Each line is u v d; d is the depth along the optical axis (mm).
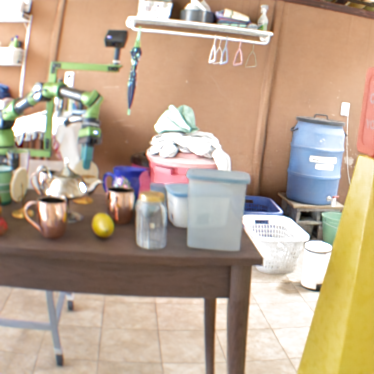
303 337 2217
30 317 1737
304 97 4114
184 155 2791
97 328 1854
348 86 4271
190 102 3695
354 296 1240
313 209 3829
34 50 2999
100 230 1006
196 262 1044
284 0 3911
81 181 1101
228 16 3401
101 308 2050
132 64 3116
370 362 1296
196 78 3676
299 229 3211
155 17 3208
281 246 3169
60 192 1035
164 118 2845
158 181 2751
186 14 3281
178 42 3545
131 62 3408
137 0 3313
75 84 3229
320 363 1323
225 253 1103
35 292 1985
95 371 1527
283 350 2059
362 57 4271
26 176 1066
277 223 3456
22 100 1381
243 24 3543
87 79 3268
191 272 1083
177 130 2829
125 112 3469
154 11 3192
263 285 2792
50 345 1585
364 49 4264
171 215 1256
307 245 2852
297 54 4006
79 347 1653
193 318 2198
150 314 2131
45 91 1328
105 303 2114
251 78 3878
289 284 2874
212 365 1655
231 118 3874
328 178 3824
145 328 1982
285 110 4064
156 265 1041
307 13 3964
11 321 1356
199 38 3614
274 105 4013
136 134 3546
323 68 4134
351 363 1260
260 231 3403
